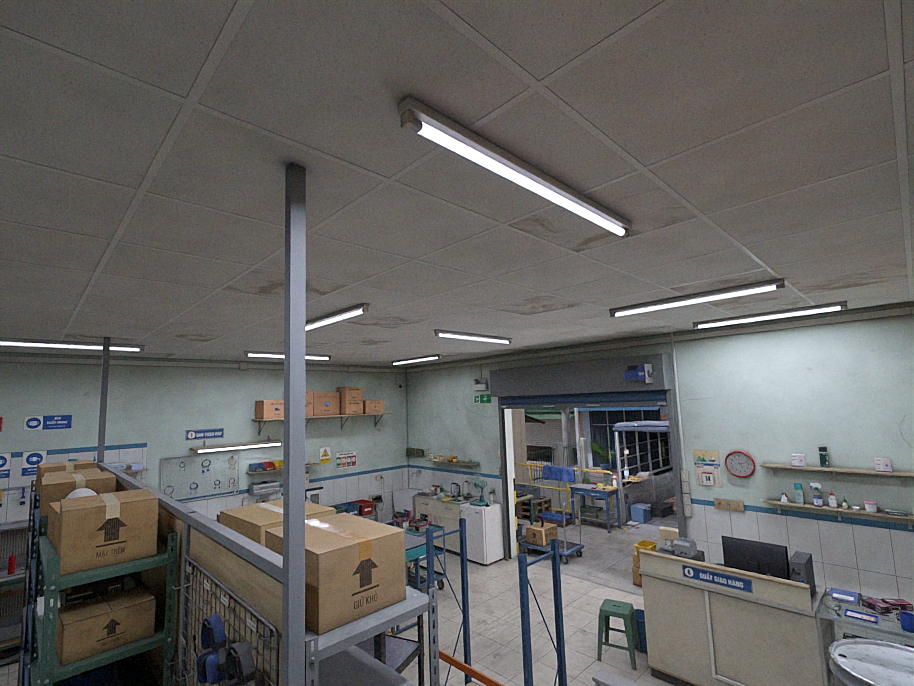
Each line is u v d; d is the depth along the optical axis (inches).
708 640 142.32
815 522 171.11
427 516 234.68
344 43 36.64
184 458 245.16
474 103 44.56
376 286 112.02
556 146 52.65
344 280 105.69
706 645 142.65
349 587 56.83
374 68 39.47
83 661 71.29
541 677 156.12
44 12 32.89
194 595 74.38
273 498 275.91
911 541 152.64
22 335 162.35
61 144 48.95
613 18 35.11
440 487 318.97
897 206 73.57
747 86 43.45
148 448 234.31
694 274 111.07
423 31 35.72
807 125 50.20
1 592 192.52
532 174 56.56
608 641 175.82
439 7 33.54
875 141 53.93
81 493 109.18
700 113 47.39
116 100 42.37
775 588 130.08
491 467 288.77
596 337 221.38
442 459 312.01
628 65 40.16
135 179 56.80
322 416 288.06
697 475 201.40
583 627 189.15
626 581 234.66
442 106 44.84
